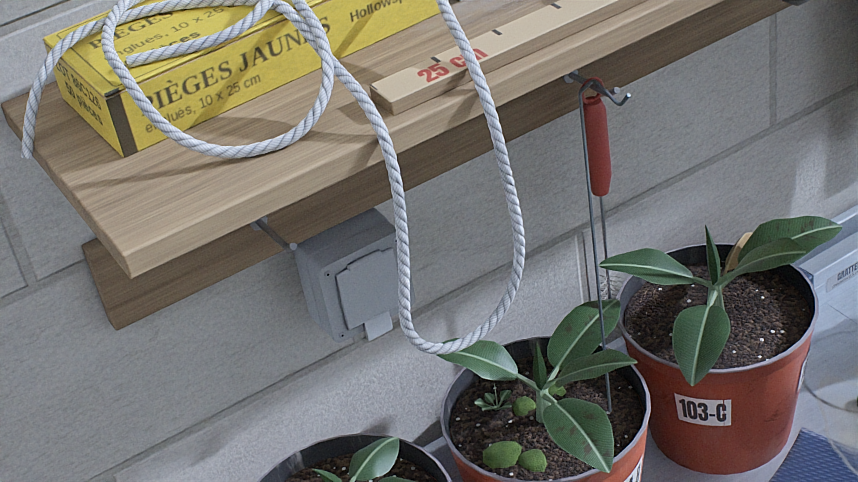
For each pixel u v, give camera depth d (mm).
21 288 1115
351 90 929
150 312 1166
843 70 1526
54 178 960
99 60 955
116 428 1226
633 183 1432
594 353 1348
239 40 957
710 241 1315
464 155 1270
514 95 967
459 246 1344
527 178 1351
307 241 1231
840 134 1573
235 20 972
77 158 956
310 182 909
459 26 961
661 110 1406
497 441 1284
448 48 999
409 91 937
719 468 1394
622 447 1255
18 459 1187
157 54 937
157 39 967
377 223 1238
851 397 1458
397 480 1241
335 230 1238
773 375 1309
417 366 1386
